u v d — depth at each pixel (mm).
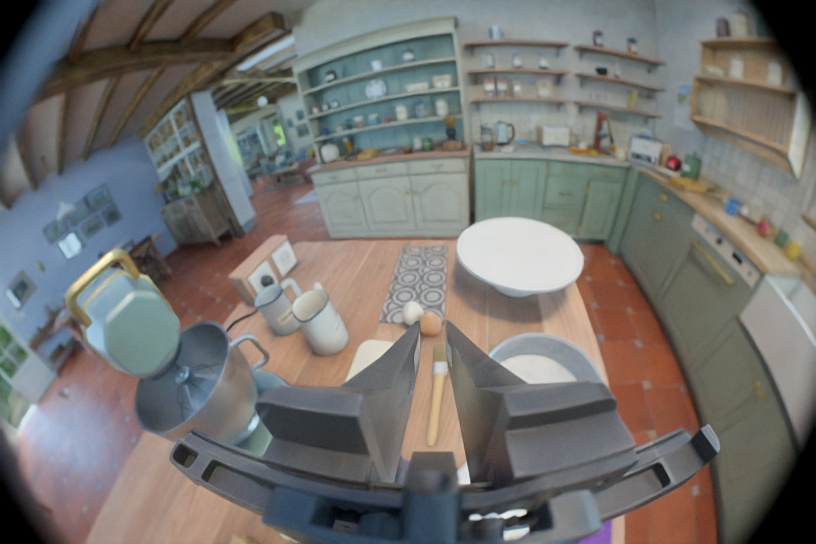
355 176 2367
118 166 2607
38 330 1196
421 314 482
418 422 344
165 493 222
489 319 485
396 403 74
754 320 324
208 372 372
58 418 880
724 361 481
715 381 509
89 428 939
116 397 1288
